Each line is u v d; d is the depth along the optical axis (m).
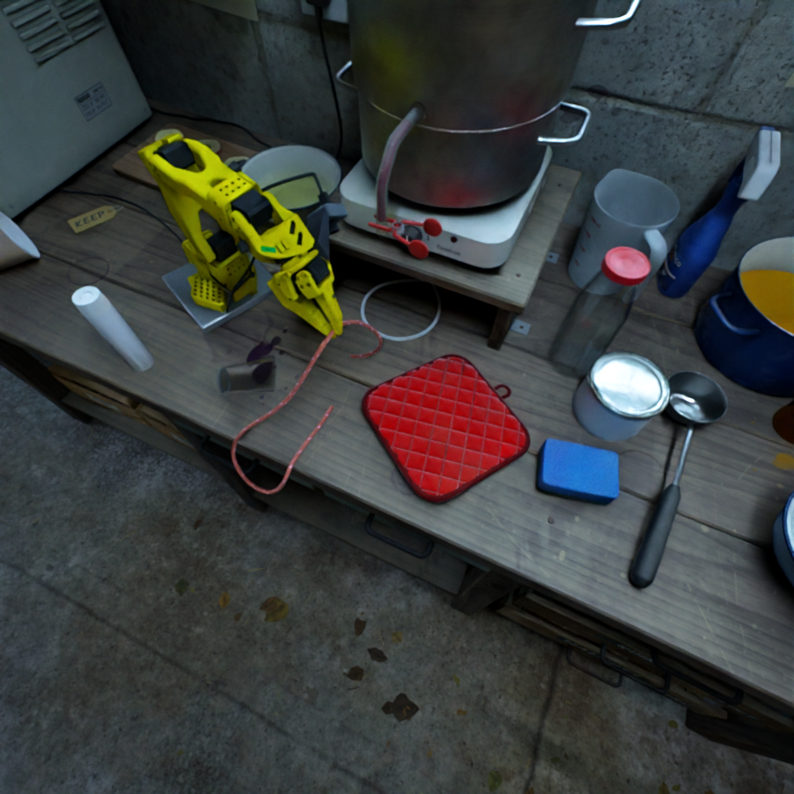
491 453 0.599
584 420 0.626
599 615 0.532
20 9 0.739
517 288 0.603
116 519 1.374
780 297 0.679
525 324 0.724
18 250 0.746
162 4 0.881
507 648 1.207
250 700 1.149
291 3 0.774
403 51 0.425
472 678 1.173
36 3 0.754
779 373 0.621
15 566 1.309
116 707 1.145
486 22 0.389
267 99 0.940
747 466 0.608
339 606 1.256
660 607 0.523
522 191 0.599
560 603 0.946
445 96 0.442
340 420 0.641
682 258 0.697
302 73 0.862
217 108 1.015
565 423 0.639
